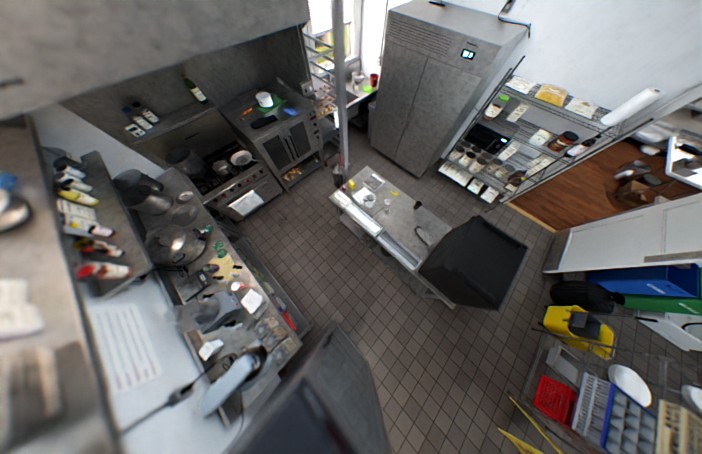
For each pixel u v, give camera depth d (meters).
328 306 2.271
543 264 2.572
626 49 1.425
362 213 1.918
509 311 2.277
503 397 1.889
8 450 0.477
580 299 2.034
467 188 3.206
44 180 1.006
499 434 1.760
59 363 0.626
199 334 1.399
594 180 3.344
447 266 1.179
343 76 1.109
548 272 2.441
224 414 1.123
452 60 1.700
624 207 3.065
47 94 0.812
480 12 1.793
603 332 1.933
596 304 1.933
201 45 1.059
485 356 2.053
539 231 2.822
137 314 1.183
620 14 1.353
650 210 1.901
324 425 0.630
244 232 2.733
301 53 1.710
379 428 0.961
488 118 2.101
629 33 1.375
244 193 2.327
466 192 2.970
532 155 2.328
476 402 1.868
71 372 0.616
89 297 1.046
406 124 2.569
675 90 1.394
